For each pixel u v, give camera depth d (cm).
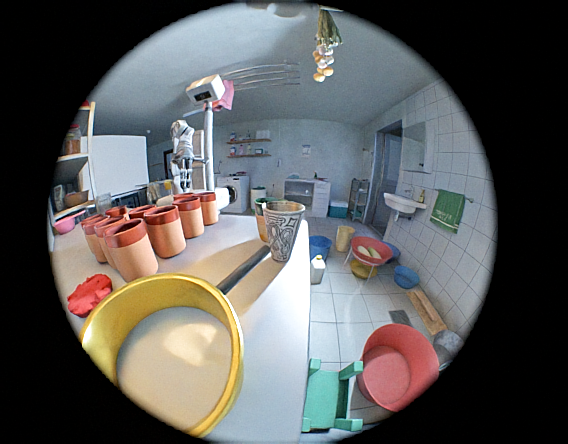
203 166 80.5
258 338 12.9
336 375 37.0
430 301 73.1
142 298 10.6
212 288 11.7
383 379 35.9
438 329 45.5
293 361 10.3
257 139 282.1
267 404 6.2
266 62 91.3
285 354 11.1
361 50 51.3
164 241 23.9
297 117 259.8
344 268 139.9
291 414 5.2
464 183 46.9
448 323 43.1
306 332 13.5
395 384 29.7
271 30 47.0
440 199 73.0
